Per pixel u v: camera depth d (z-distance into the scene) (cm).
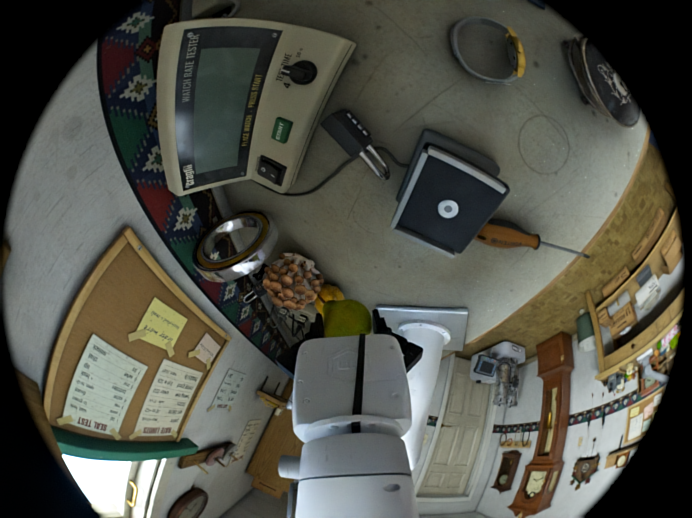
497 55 6.8
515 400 143.8
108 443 9.5
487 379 194.4
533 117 9.6
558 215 14.9
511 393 151.1
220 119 13.6
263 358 77.0
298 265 36.9
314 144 21.5
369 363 16.9
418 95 13.6
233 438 63.1
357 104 16.3
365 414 12.3
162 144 12.4
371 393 13.8
